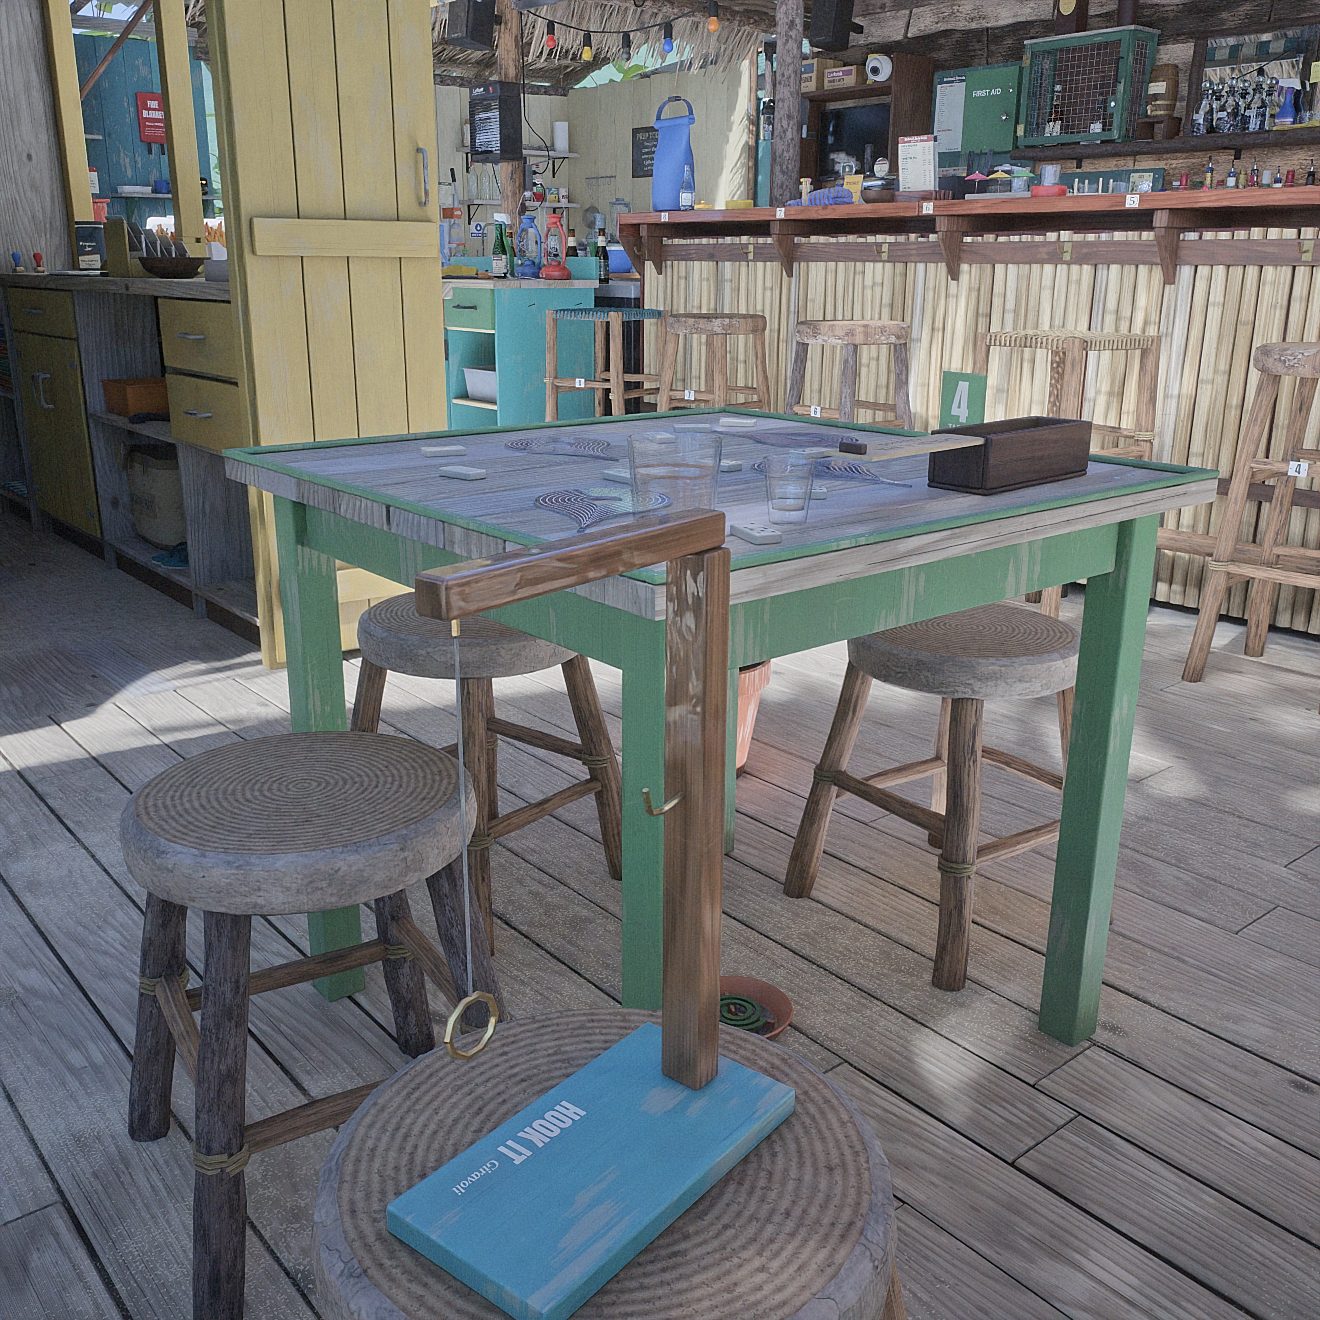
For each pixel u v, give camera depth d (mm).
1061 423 1471
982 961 1859
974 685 1729
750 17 6884
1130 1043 1665
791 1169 753
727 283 4908
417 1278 670
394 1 2904
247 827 1201
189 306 3163
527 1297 635
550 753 2632
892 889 2071
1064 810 1595
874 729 2781
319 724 1634
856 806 2386
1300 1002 1761
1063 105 6097
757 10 7536
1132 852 2207
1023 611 1968
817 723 2815
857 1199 729
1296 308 3306
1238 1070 1611
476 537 1143
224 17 2694
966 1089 1570
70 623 3546
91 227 4256
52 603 3750
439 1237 674
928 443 1288
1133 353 3675
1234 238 3401
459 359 5359
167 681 3065
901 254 4232
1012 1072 1607
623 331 5404
